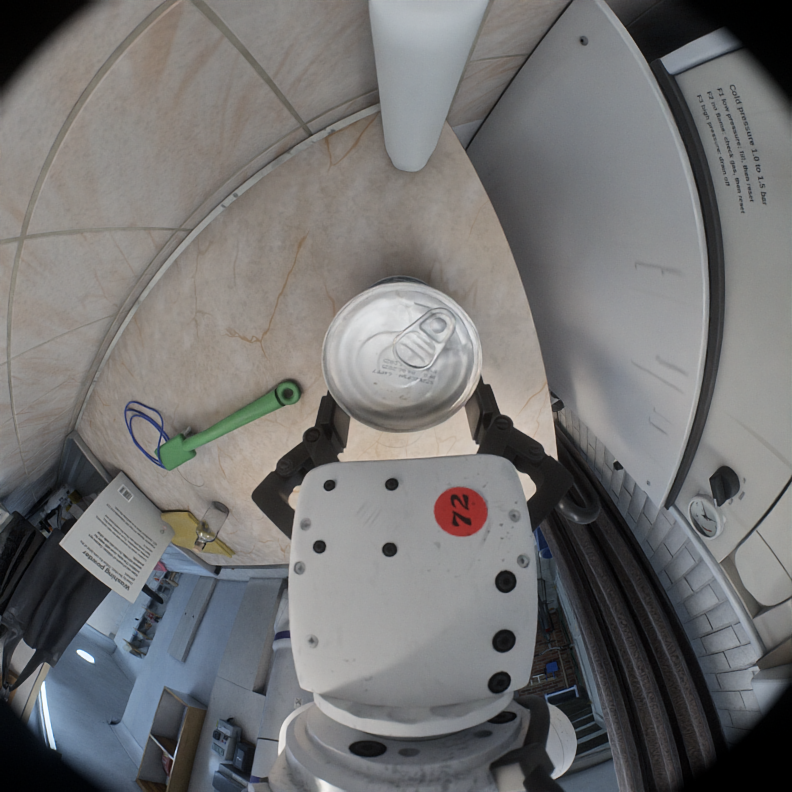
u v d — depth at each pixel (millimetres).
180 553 537
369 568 76
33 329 82
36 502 349
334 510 95
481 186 174
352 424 290
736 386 85
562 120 119
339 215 191
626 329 201
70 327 132
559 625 3445
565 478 105
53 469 359
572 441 1214
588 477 985
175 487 380
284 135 135
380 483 102
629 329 196
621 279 177
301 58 64
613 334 228
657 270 127
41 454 229
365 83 106
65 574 196
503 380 260
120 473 372
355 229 197
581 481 334
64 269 80
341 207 187
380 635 59
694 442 139
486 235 195
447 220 191
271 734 197
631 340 199
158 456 266
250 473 339
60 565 194
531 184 229
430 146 113
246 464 330
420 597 67
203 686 670
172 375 266
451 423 286
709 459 123
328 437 138
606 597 482
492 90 144
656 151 66
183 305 225
